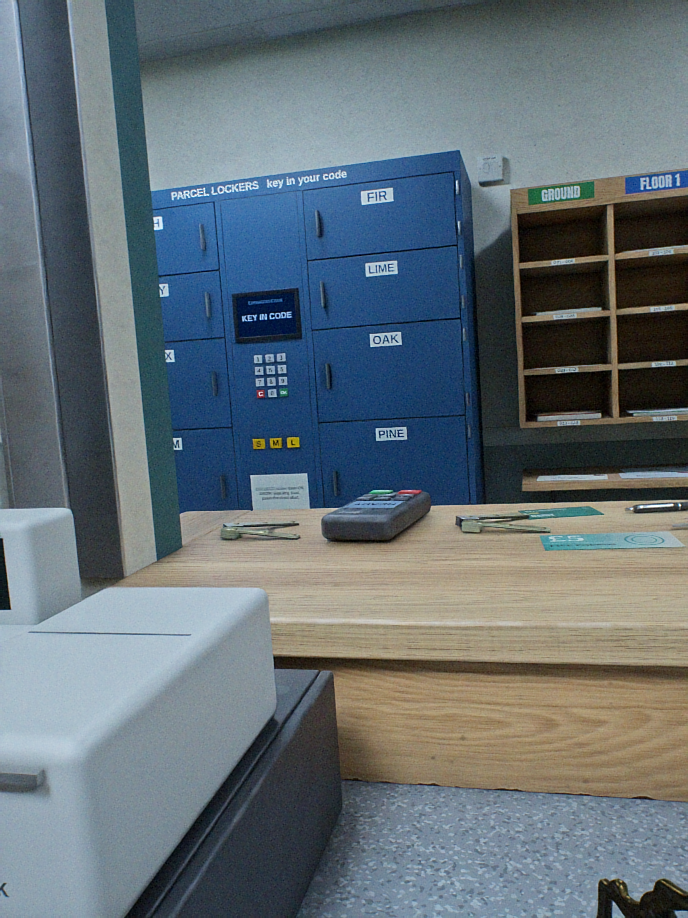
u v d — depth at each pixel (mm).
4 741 272
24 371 631
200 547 834
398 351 2419
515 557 700
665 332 2642
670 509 858
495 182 2721
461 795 551
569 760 539
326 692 505
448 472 2428
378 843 501
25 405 634
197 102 2941
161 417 814
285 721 454
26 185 610
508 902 438
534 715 541
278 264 2478
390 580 650
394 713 565
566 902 435
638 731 525
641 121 2589
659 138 2582
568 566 657
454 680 552
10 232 619
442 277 2361
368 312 2427
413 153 2775
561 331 2721
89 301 696
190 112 2952
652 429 2679
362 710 571
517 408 2795
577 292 2693
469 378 2378
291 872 423
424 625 539
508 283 2751
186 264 2550
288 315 2490
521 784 549
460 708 553
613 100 2601
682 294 2615
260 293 2498
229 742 385
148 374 790
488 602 572
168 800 321
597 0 2577
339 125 2825
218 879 330
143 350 782
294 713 461
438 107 2736
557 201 2398
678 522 802
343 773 581
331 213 2417
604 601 556
